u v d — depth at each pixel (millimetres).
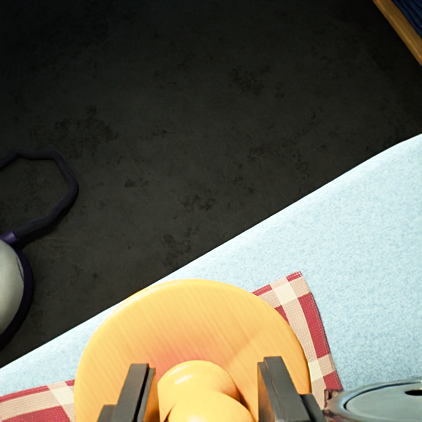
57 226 1173
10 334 1112
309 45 1304
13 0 1307
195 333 165
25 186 1191
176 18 1307
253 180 1215
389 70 1298
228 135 1238
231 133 1239
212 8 1318
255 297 170
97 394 158
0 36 1280
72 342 279
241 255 293
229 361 165
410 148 313
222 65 1280
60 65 1265
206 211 1194
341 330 286
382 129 1259
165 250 1170
